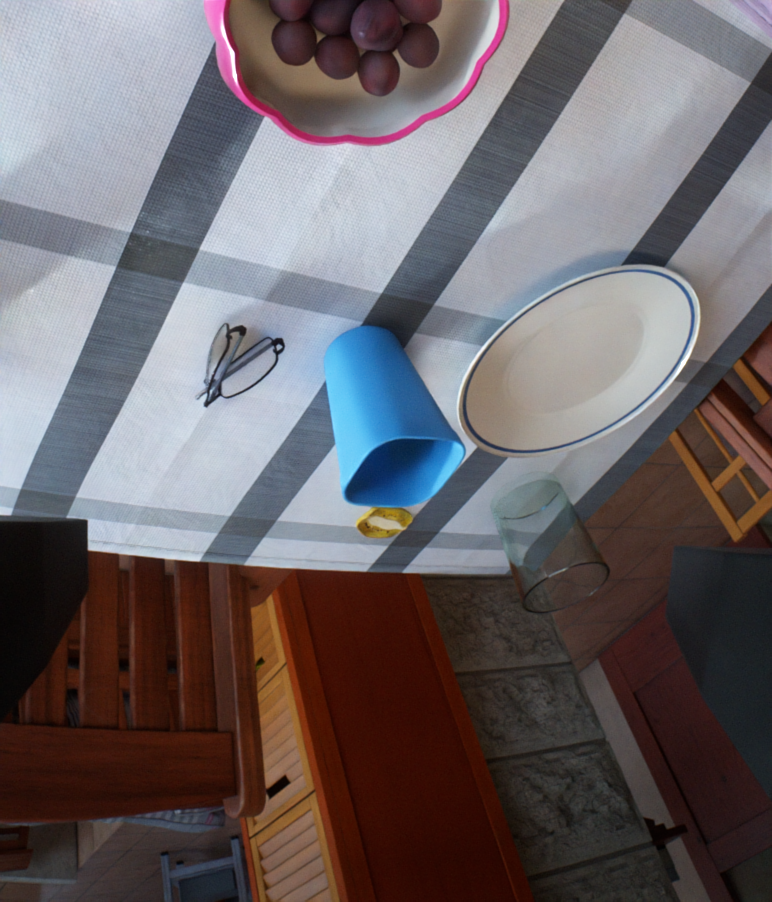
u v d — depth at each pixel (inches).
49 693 28.31
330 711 56.64
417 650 65.09
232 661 32.72
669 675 109.54
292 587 65.45
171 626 78.04
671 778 101.67
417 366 21.51
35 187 16.00
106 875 144.72
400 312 20.22
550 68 17.29
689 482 94.31
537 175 18.84
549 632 75.59
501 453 23.74
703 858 93.12
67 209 16.44
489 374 21.77
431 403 18.07
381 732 56.65
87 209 16.55
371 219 18.39
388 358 18.99
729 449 59.87
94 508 21.90
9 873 132.43
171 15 14.75
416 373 19.01
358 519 24.90
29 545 3.21
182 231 17.39
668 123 18.96
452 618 72.60
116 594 32.84
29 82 14.79
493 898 47.70
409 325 20.56
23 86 14.80
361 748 54.77
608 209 20.02
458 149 17.90
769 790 2.53
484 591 77.35
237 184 17.06
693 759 100.37
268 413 21.20
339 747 54.17
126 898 159.78
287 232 18.05
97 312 18.07
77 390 19.24
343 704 57.64
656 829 63.16
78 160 15.90
